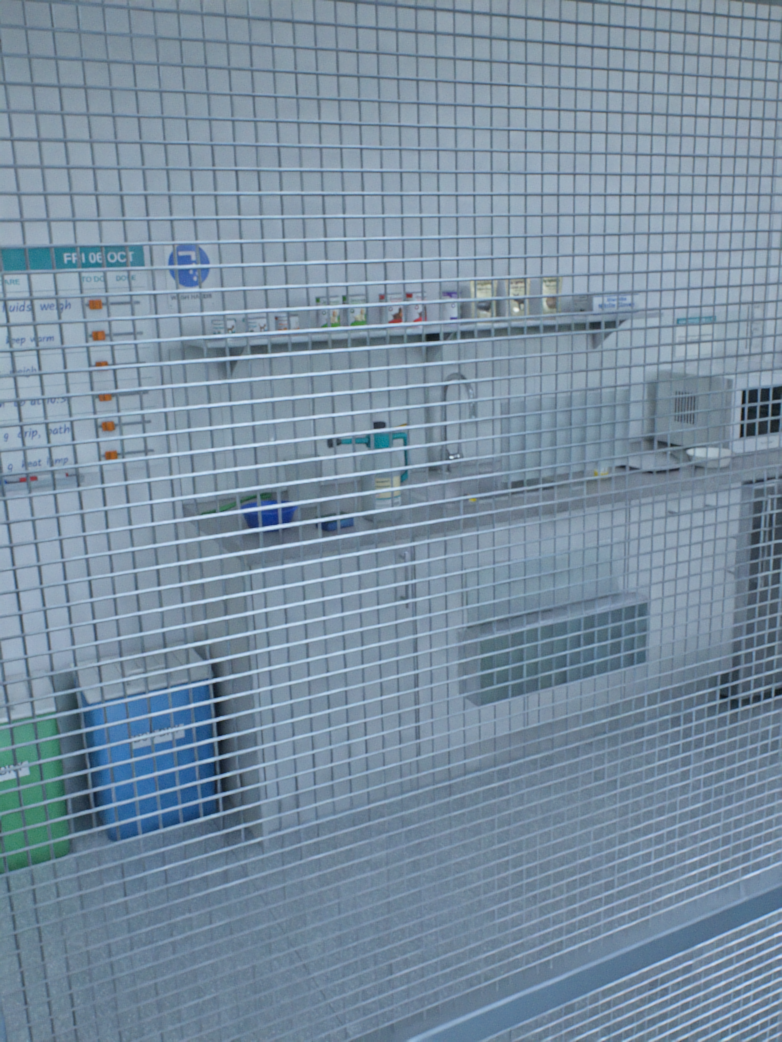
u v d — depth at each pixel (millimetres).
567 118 3465
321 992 2274
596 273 716
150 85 2815
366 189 3179
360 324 3086
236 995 707
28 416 2836
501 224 3432
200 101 2887
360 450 3356
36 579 2958
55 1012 2240
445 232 3340
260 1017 2204
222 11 2863
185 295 2981
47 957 2421
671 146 3695
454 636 2991
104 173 2808
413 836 2880
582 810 2986
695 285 3889
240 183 2990
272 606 2690
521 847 2809
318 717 2831
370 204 3196
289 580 2697
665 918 907
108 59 539
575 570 809
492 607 776
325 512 2960
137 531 3069
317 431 3269
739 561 3486
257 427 3170
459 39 3217
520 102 3367
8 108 523
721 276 3940
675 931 894
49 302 2798
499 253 3453
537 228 3502
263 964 2372
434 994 2256
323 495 3181
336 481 658
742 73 3776
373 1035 781
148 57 2797
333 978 2317
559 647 781
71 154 2758
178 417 3045
